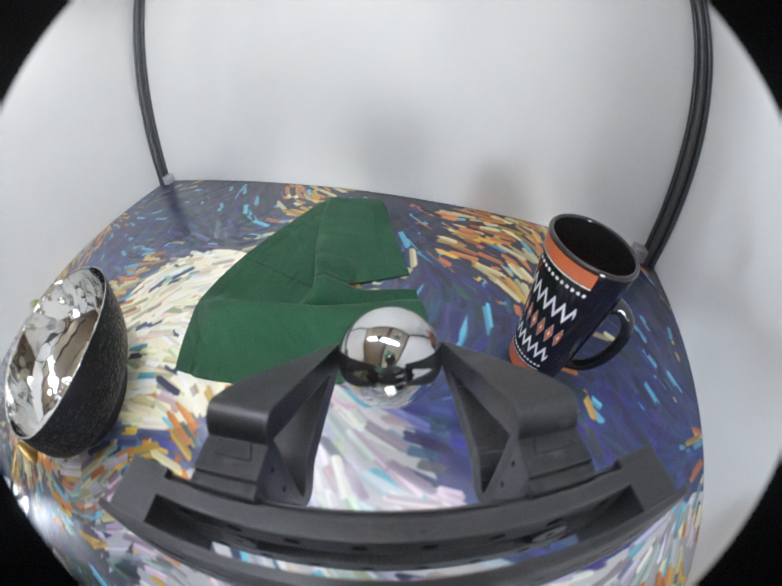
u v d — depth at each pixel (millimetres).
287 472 74
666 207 341
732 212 175
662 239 369
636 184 358
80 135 353
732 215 176
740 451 84
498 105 377
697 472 140
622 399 239
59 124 265
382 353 112
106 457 170
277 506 53
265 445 65
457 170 476
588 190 407
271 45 391
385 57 374
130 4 241
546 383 77
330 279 342
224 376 268
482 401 90
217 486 51
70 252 431
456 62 350
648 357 273
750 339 128
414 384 114
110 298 215
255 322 295
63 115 265
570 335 203
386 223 467
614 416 227
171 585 93
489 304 347
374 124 463
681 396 222
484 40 311
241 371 274
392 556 56
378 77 402
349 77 413
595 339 302
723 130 156
